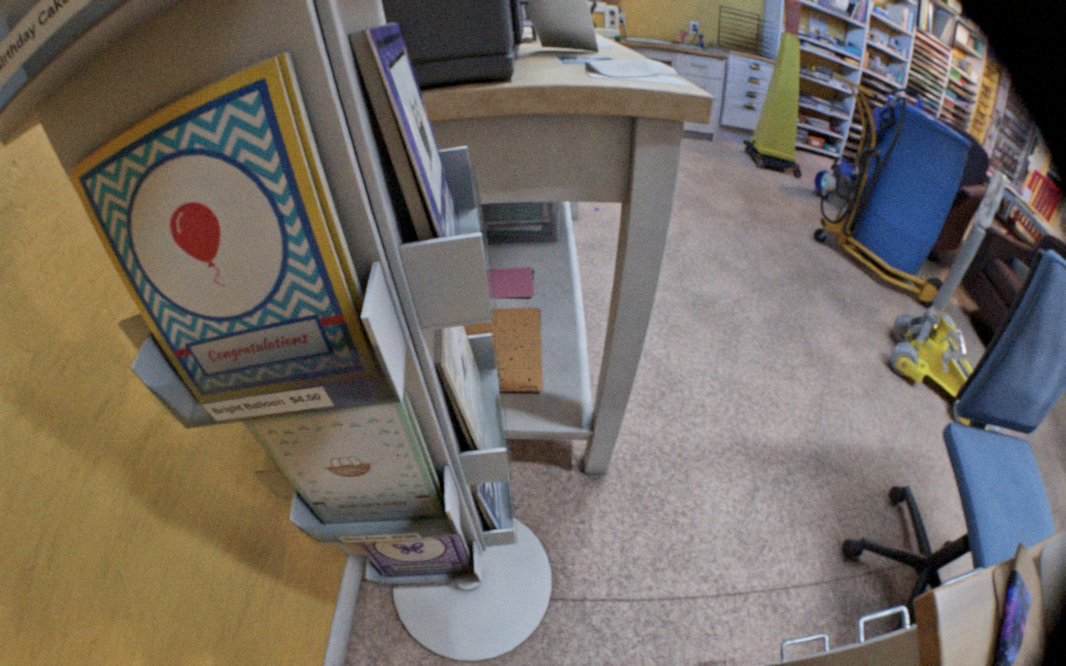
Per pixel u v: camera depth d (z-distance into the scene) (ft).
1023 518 0.917
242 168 0.402
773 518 2.888
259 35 0.303
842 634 2.113
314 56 0.337
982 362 1.262
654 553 2.946
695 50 6.356
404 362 0.677
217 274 0.501
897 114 2.776
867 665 0.680
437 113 1.337
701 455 3.385
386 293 0.600
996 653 0.283
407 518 1.136
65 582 0.834
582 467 3.511
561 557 3.060
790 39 4.687
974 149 2.800
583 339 3.531
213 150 0.379
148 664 1.104
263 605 1.936
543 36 1.845
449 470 1.060
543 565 2.984
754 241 5.307
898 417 3.115
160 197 0.407
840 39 4.988
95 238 0.963
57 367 0.876
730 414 3.584
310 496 1.048
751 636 2.363
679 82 1.207
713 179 6.738
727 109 7.497
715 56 6.313
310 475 0.976
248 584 1.835
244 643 1.727
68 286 0.888
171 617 1.289
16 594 0.635
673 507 3.147
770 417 3.480
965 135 2.900
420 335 0.719
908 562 1.996
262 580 1.956
